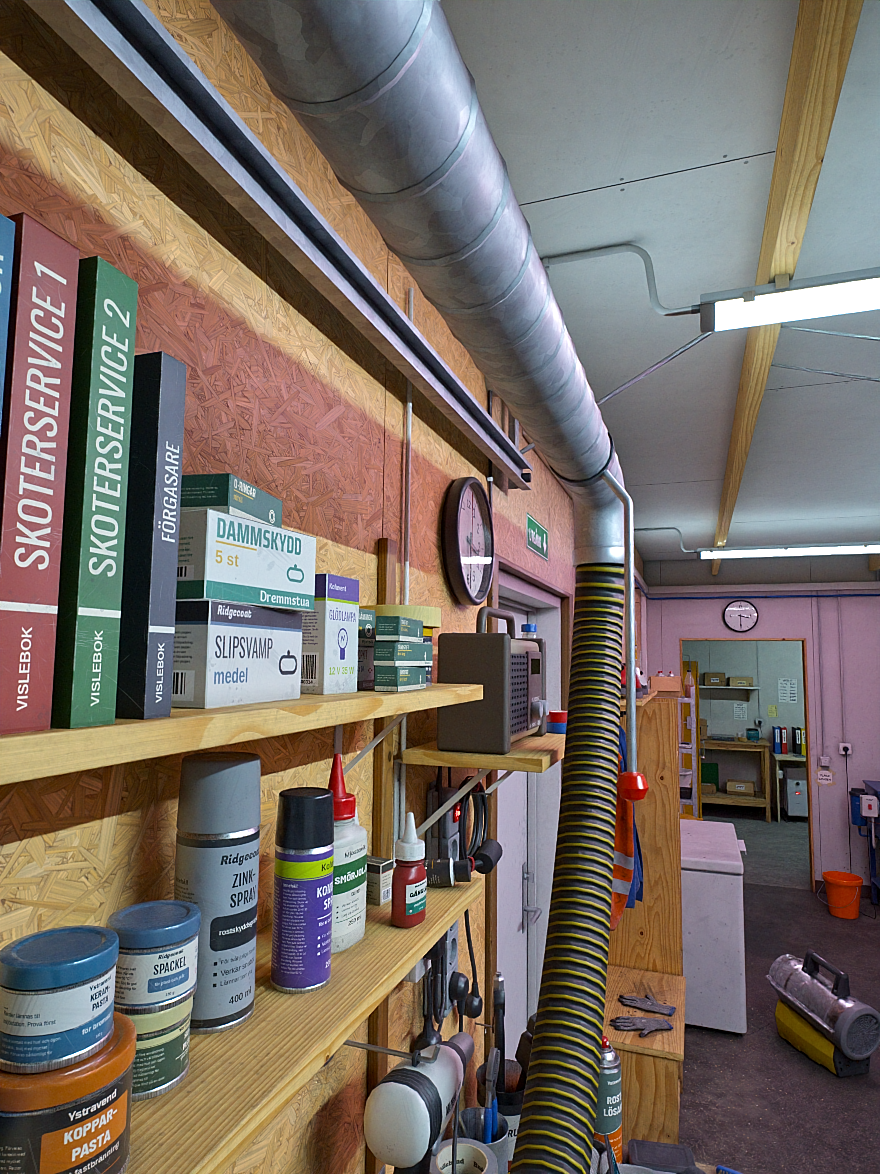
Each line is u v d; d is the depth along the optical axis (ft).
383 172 1.110
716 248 5.051
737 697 29.444
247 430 2.373
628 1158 4.277
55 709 1.059
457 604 4.444
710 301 4.653
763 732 28.993
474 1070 4.581
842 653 19.003
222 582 1.550
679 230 4.845
